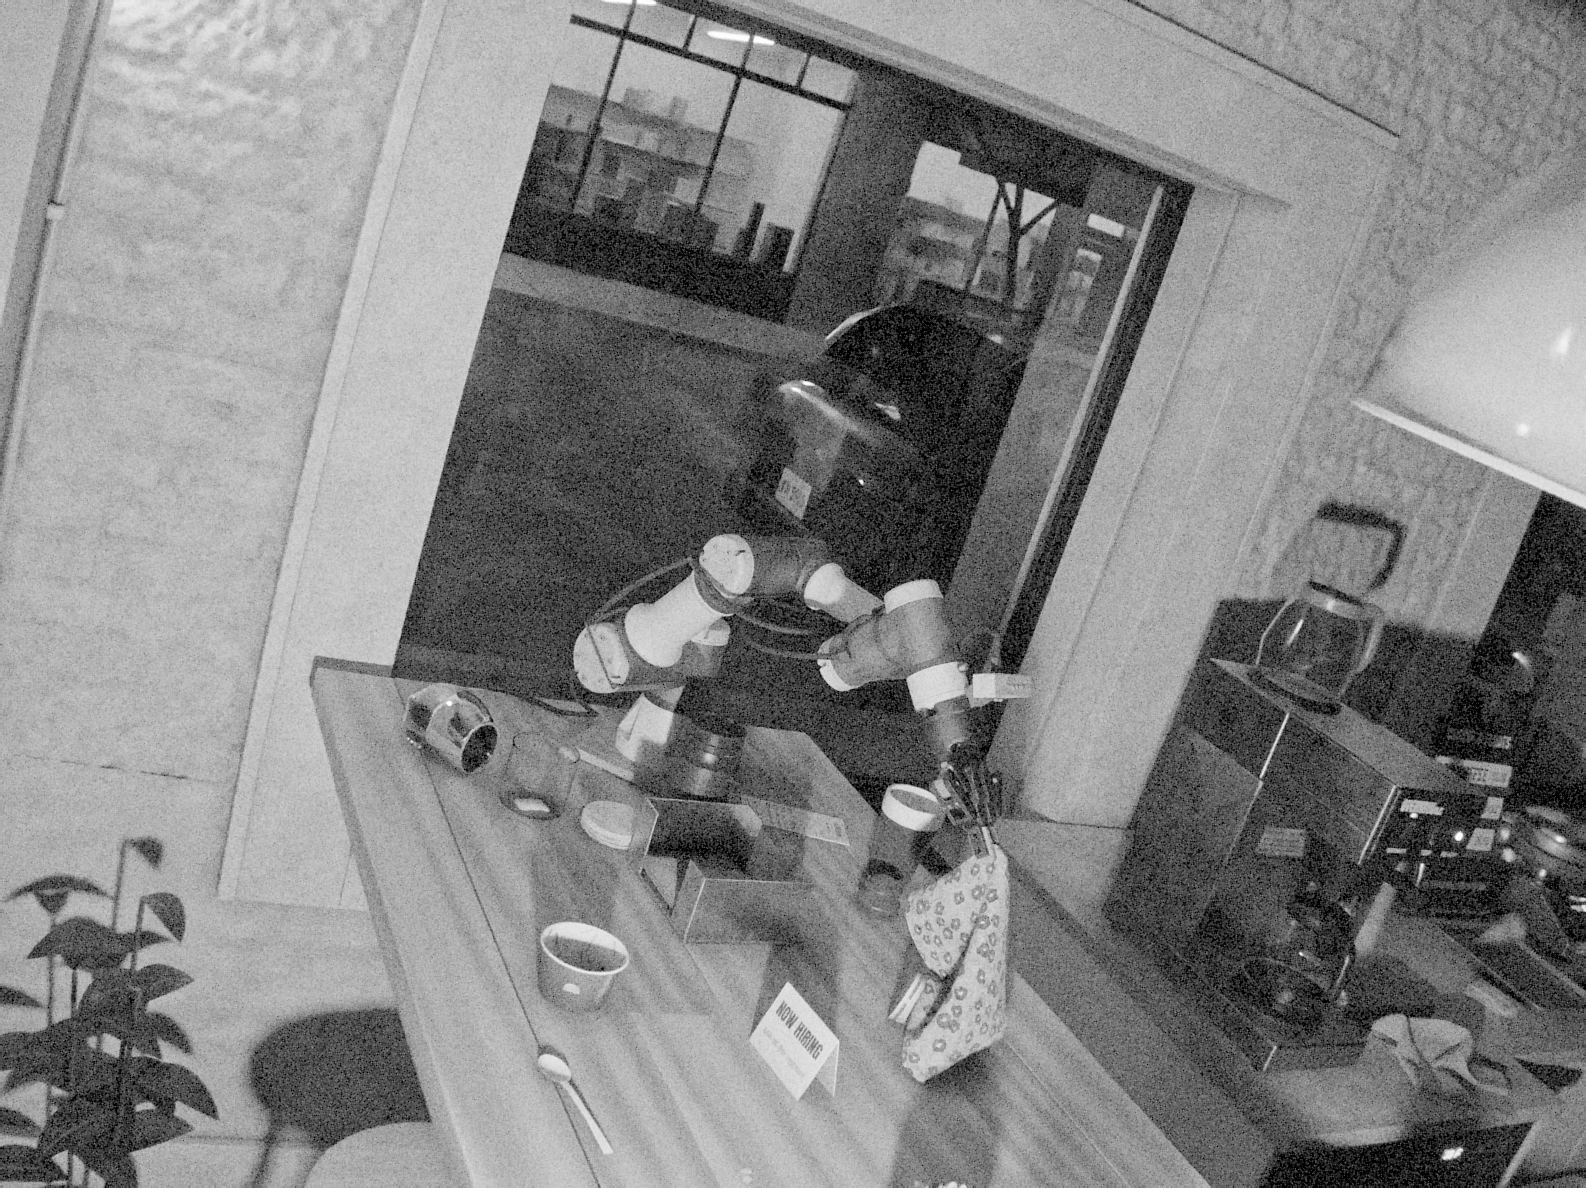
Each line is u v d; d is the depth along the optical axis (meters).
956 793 1.545
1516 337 0.821
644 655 1.891
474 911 1.568
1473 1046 2.254
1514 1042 2.418
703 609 1.837
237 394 1.910
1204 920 2.209
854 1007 1.630
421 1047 1.339
